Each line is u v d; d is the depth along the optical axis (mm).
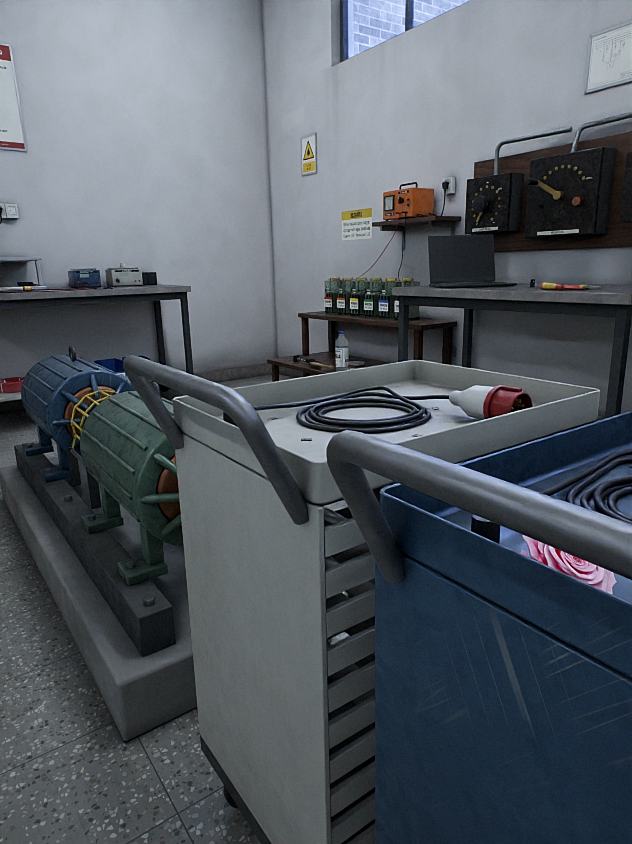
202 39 4447
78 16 3957
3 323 4046
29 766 1214
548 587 392
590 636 372
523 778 440
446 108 3372
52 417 2029
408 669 532
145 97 4292
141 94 4273
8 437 3562
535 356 3161
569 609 381
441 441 705
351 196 4165
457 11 3212
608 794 382
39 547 1871
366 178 4008
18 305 3537
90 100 4091
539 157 2934
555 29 2793
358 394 1093
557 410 837
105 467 1520
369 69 3818
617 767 373
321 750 697
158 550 1445
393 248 3906
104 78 4115
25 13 3788
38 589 1870
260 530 733
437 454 706
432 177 3537
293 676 725
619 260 2720
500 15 3010
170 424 882
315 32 4192
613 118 2592
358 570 666
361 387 1138
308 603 663
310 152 4456
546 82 2868
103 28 4055
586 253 2840
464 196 3368
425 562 488
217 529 848
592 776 389
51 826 1085
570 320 2963
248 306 5105
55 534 1910
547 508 291
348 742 1052
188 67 4427
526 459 652
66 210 4134
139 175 4371
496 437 767
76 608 1499
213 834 1058
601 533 268
